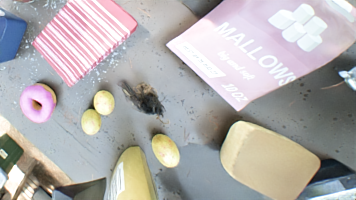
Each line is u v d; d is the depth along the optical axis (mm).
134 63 255
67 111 296
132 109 261
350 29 144
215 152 231
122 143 271
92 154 288
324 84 192
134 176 210
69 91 292
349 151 191
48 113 267
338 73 188
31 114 275
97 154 285
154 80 248
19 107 328
